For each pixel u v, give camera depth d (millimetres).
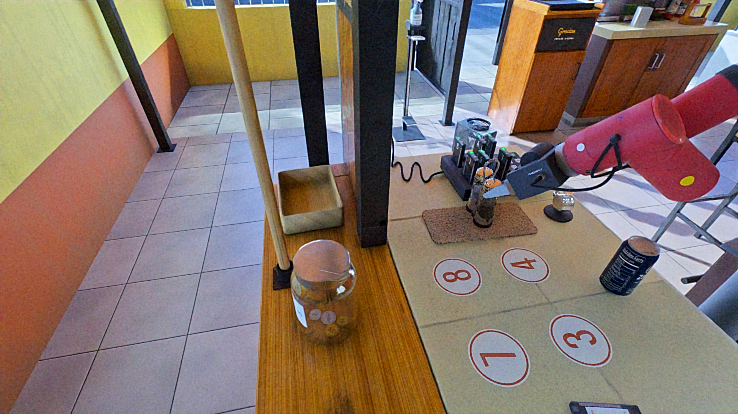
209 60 4197
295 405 528
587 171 585
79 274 1915
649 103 492
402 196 942
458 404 530
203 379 1512
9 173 1550
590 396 540
